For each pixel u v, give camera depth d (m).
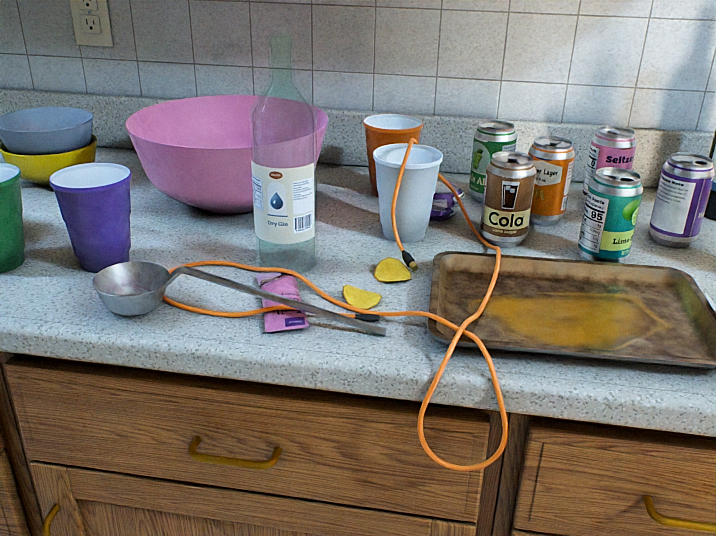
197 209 1.060
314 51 1.186
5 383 0.843
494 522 0.811
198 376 0.786
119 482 0.858
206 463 0.816
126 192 0.843
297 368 0.713
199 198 0.969
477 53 1.143
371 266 0.900
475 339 0.701
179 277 0.863
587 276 0.870
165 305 0.801
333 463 0.782
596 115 1.156
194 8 1.187
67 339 0.747
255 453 0.795
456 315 0.788
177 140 1.141
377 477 0.781
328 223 1.022
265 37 1.189
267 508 0.835
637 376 0.695
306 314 0.789
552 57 1.126
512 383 0.683
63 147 1.086
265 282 0.829
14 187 0.834
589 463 0.723
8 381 0.812
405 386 0.701
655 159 1.159
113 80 1.270
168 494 0.853
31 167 1.080
